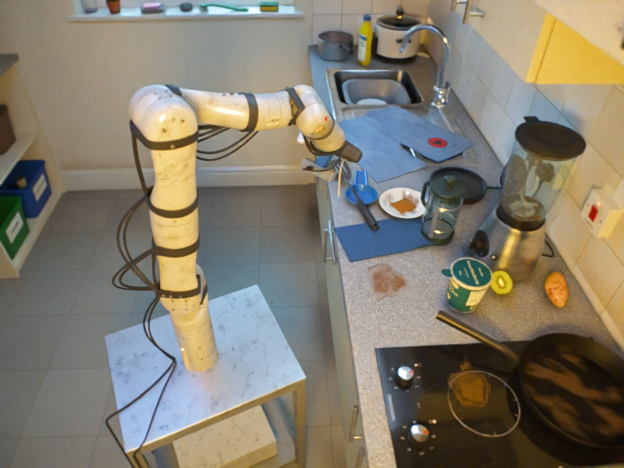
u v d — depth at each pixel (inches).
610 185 42.68
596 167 44.59
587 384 38.65
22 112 102.33
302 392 48.97
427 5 93.76
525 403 37.57
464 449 34.76
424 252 51.04
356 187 58.86
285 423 64.85
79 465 67.55
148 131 28.93
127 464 67.84
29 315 88.06
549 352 41.03
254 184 120.08
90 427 71.93
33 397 75.47
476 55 71.77
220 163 115.98
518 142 39.94
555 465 33.84
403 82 88.92
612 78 33.14
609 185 42.82
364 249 51.10
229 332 51.42
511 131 61.51
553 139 39.83
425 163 64.01
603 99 43.18
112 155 112.60
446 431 35.81
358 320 44.02
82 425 72.14
